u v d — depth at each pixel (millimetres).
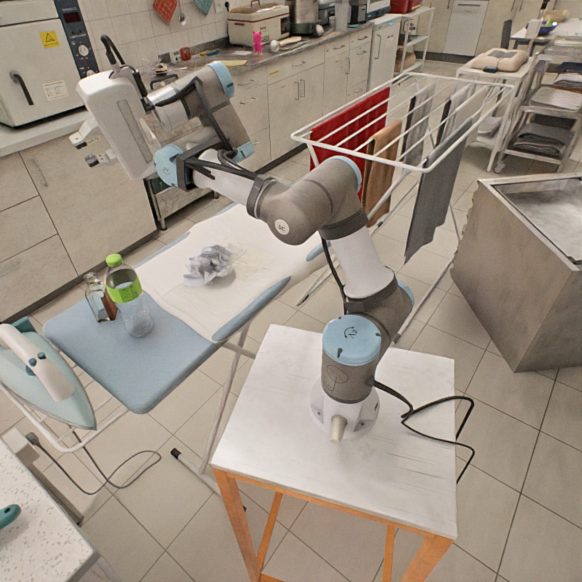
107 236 2394
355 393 651
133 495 1502
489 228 1930
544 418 1677
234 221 1233
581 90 3033
